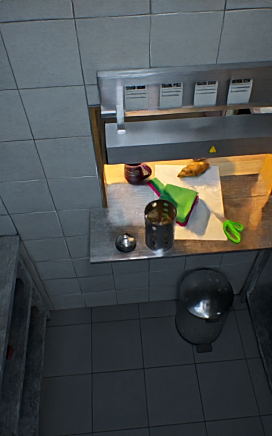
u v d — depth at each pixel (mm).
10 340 1804
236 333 2336
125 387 2155
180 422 2045
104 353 2273
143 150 1147
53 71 1127
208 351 2229
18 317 1873
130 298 2406
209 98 1217
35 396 1976
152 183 1723
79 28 1034
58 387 2160
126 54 1105
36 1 970
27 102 1204
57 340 2324
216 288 2022
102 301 2405
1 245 1704
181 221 1580
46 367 2228
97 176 1500
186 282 2061
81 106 1234
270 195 1676
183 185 1719
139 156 1159
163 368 2216
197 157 1178
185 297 2009
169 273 2188
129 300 2428
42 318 2234
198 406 2091
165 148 1149
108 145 1136
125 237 1481
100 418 2061
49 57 1092
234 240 1522
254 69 1137
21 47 1061
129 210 1636
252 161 1806
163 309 2437
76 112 1250
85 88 1184
